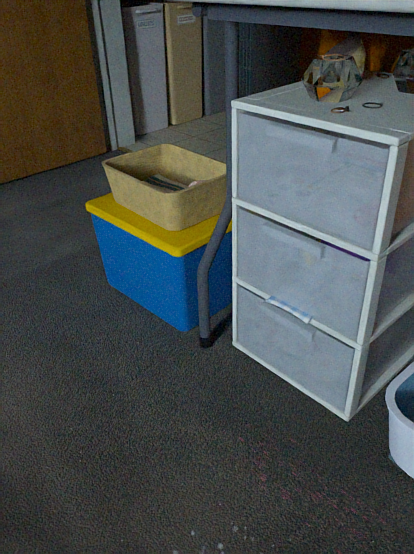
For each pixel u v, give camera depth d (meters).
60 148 2.083
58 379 1.052
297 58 1.160
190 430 0.928
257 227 1.348
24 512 0.799
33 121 1.960
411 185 1.215
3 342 1.160
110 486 0.834
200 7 0.761
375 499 0.800
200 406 0.976
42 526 0.779
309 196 0.902
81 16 1.934
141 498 0.814
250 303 1.260
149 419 0.953
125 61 2.185
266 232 1.363
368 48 1.163
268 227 1.357
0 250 1.533
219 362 1.080
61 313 1.249
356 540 0.745
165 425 0.939
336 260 1.037
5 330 1.198
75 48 1.965
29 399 1.006
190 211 1.069
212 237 1.005
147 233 1.080
